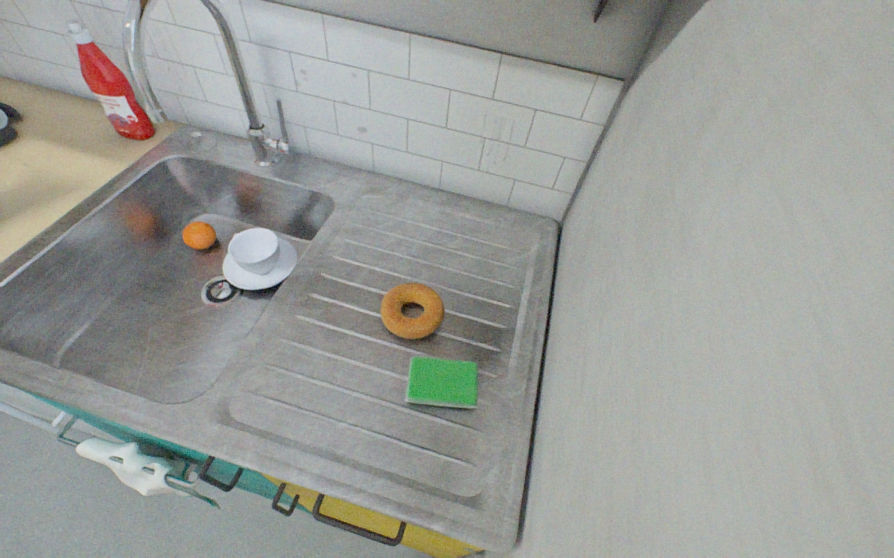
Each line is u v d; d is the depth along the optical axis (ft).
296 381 1.871
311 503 2.855
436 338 2.085
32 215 2.312
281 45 2.301
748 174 0.775
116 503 3.901
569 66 1.993
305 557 3.783
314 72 2.375
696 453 0.695
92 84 2.503
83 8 2.473
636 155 1.531
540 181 2.524
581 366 1.468
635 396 0.980
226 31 2.113
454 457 1.726
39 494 3.885
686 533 0.663
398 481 1.636
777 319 0.598
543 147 2.340
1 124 2.726
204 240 2.841
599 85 2.000
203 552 3.732
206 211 3.113
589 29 1.850
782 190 0.667
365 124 2.557
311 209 2.815
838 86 0.609
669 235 1.046
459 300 2.249
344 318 2.105
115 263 2.570
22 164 2.561
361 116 2.519
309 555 3.795
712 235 0.841
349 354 1.981
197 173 2.860
